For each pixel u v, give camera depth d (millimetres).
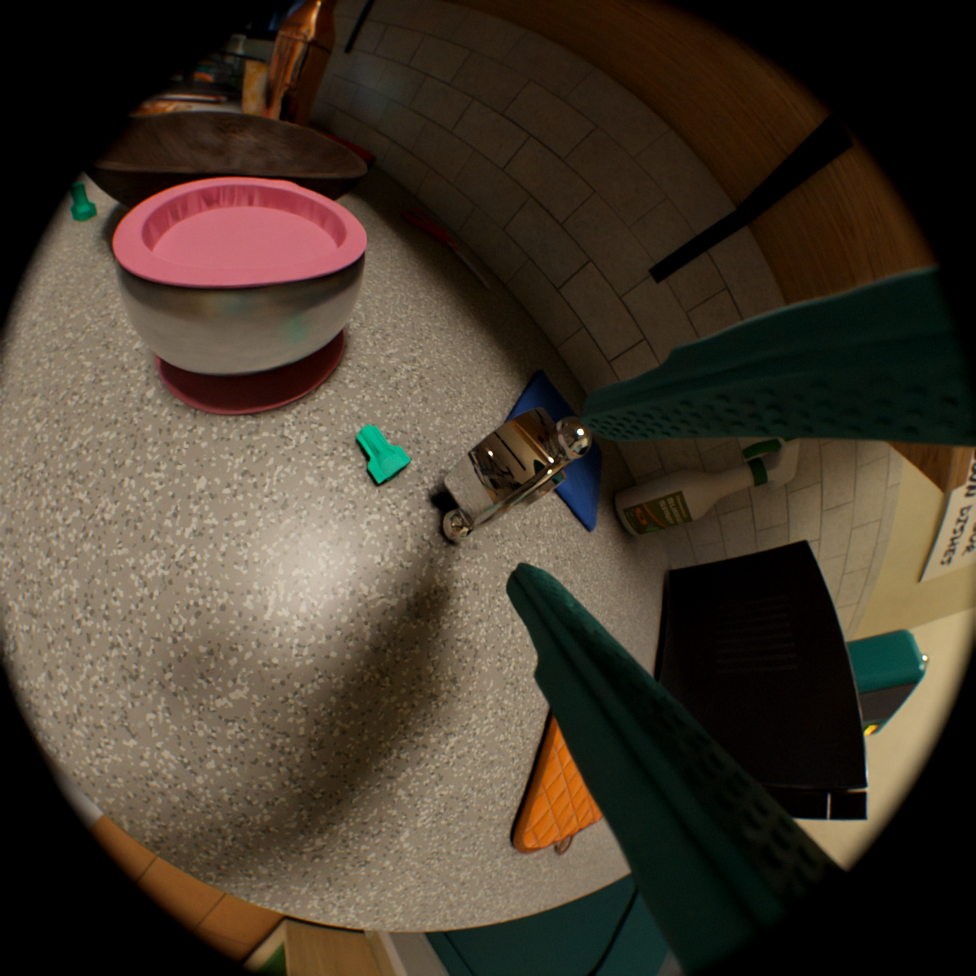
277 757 56
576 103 106
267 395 98
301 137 80
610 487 342
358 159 109
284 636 80
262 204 56
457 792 94
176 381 64
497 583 163
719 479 228
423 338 187
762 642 194
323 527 106
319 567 99
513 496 105
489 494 110
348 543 112
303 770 60
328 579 100
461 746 109
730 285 179
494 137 181
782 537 294
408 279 199
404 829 69
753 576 268
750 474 197
